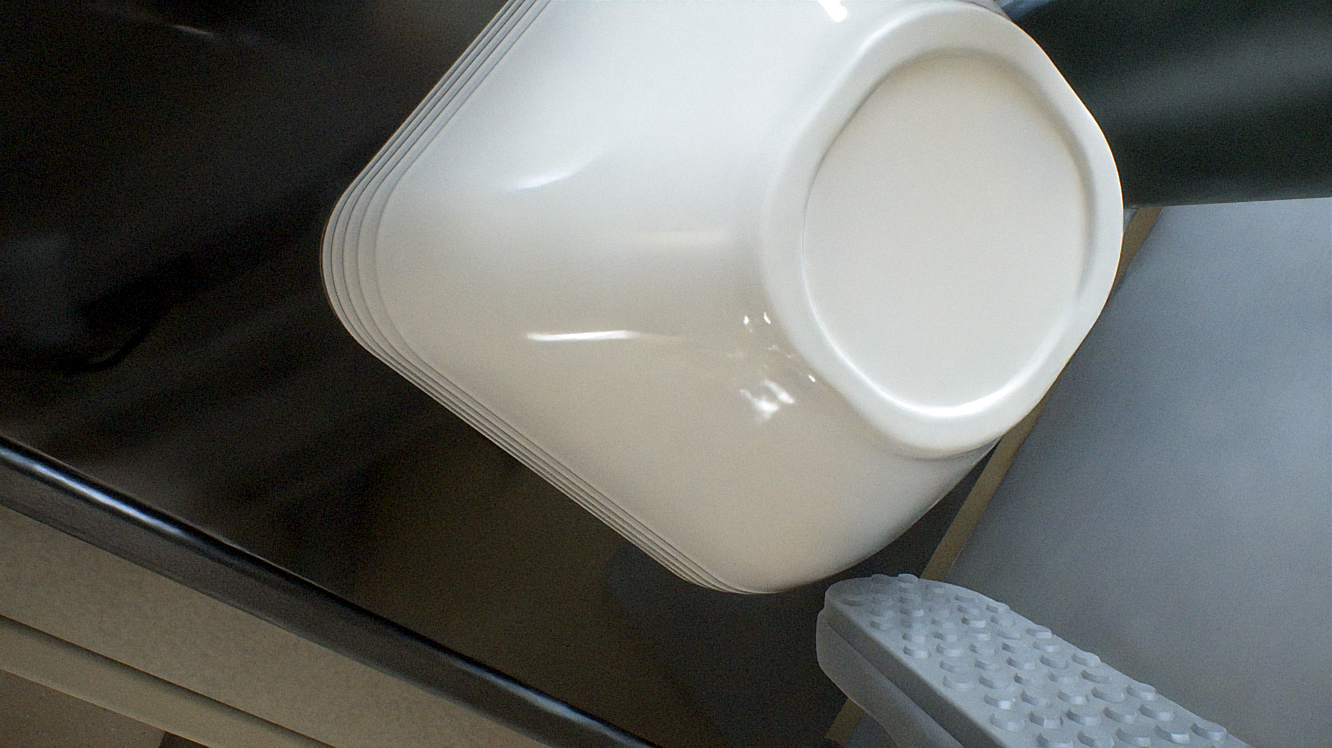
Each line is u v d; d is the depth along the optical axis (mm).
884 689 98
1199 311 229
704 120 88
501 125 102
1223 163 145
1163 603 194
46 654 193
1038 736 79
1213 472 201
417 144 114
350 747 220
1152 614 194
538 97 101
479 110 108
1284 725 163
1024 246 95
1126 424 228
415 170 109
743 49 90
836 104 83
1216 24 136
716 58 91
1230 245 232
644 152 89
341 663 217
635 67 95
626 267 90
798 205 83
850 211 87
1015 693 88
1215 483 199
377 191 114
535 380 103
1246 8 131
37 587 191
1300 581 174
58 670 195
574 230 92
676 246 87
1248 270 224
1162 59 145
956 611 113
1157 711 84
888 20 85
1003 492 249
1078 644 205
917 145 88
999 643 102
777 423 95
